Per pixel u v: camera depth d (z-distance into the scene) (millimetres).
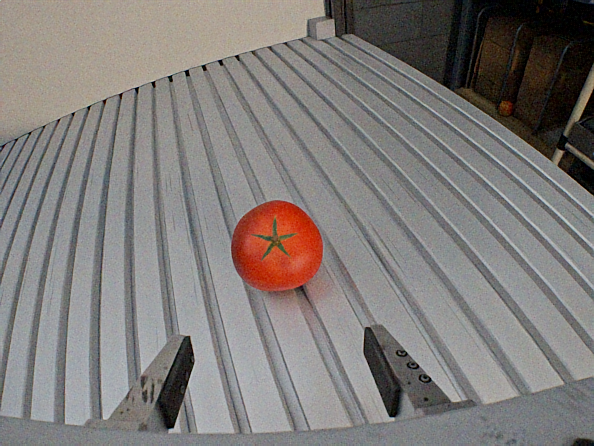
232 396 205
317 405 184
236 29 553
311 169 327
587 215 246
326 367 199
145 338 228
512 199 266
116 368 214
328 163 330
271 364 206
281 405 187
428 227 259
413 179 298
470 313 212
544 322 191
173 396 87
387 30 1504
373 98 407
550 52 1122
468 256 249
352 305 237
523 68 1407
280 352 210
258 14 546
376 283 233
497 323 198
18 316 254
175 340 107
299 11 565
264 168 339
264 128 392
